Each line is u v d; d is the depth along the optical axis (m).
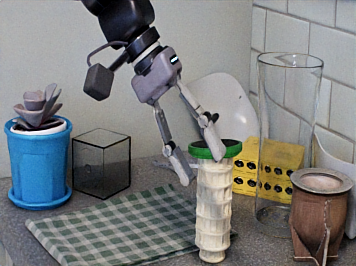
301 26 1.369
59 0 1.309
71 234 1.077
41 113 1.140
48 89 1.219
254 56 1.526
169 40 1.440
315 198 0.981
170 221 1.137
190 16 1.453
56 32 1.319
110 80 0.742
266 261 1.034
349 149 1.268
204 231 1.012
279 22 1.433
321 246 1.004
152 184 1.298
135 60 0.792
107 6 0.791
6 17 1.266
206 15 1.471
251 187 1.261
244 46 1.532
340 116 1.283
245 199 1.249
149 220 1.137
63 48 1.332
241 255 1.050
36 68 1.313
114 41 0.779
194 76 1.485
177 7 1.434
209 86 1.498
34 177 1.157
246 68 1.546
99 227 1.105
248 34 1.531
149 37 0.786
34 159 1.148
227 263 1.025
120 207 1.178
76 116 1.372
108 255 1.019
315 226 0.989
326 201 0.980
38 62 1.313
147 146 1.462
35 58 1.308
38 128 1.184
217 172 0.988
